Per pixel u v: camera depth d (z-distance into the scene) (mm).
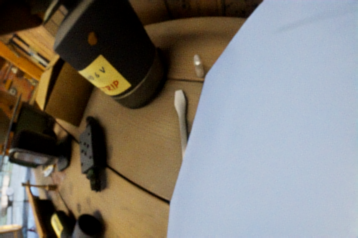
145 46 143
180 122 167
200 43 211
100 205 173
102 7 78
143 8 268
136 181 167
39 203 194
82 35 79
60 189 224
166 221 138
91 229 157
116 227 152
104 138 214
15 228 1723
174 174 155
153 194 160
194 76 191
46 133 248
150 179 162
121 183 174
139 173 170
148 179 163
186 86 190
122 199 165
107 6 81
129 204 159
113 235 149
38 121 311
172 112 184
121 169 181
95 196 182
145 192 159
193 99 180
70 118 232
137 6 264
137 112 205
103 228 157
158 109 193
